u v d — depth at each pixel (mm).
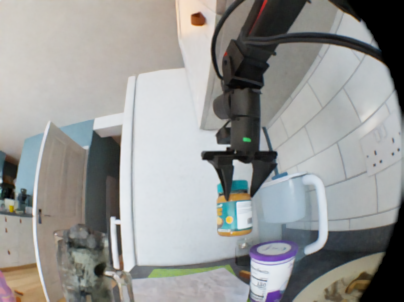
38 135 2414
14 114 1645
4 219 1031
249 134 217
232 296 189
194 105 628
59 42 919
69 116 2121
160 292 249
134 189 563
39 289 785
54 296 737
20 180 2112
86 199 1856
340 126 174
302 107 313
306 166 328
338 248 131
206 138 589
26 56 869
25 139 2467
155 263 450
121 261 2470
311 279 118
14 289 467
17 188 2060
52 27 725
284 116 419
